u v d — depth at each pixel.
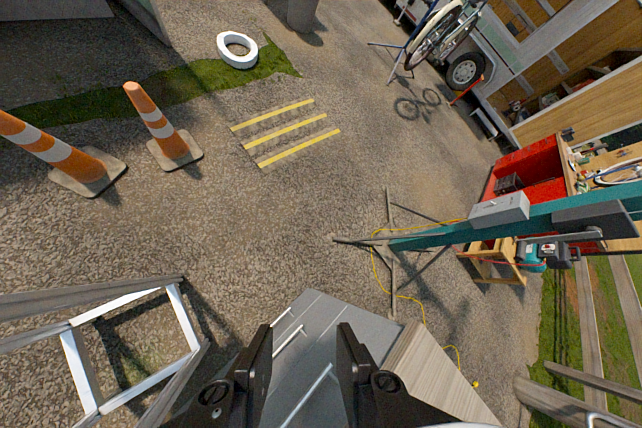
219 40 1.322
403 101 2.282
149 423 0.340
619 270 2.053
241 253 0.999
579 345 2.382
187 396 0.715
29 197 0.690
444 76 3.401
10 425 0.500
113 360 0.657
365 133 1.737
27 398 0.533
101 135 0.875
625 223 0.381
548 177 2.096
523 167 2.240
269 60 1.549
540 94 3.588
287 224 1.158
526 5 3.040
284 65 1.613
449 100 2.994
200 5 1.446
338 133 1.565
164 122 0.789
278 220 1.143
